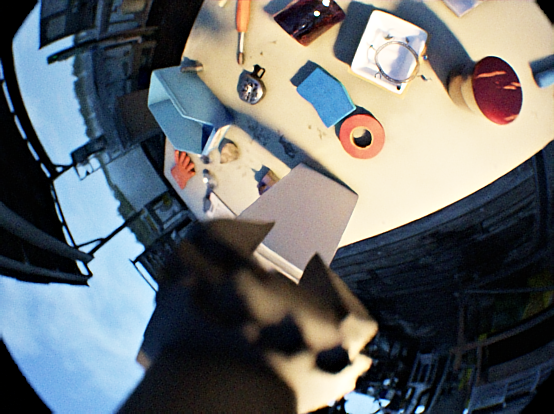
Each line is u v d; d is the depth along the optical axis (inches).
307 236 10.91
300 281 4.86
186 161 26.23
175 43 52.57
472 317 45.54
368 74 8.27
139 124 47.24
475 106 4.40
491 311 37.05
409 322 72.19
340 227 12.04
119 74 53.68
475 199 31.49
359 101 10.99
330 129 13.37
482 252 34.78
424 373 82.85
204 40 13.45
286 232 10.78
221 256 2.15
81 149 75.77
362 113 11.37
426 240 46.45
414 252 51.12
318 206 12.99
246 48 12.39
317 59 10.59
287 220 11.45
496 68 2.51
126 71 56.20
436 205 11.49
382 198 14.07
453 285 46.77
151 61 66.12
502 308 25.88
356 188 14.97
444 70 6.50
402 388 78.99
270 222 4.83
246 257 2.15
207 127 20.46
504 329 19.83
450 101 7.37
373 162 12.94
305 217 11.97
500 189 25.20
